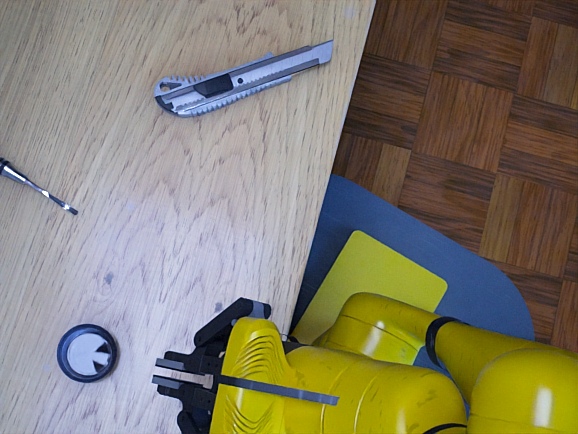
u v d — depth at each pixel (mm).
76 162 861
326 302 1307
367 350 968
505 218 1667
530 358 478
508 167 1685
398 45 1713
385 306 972
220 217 860
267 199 866
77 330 822
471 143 1688
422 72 1706
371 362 569
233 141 874
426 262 1337
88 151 863
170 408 826
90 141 865
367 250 1325
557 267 1657
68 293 839
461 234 1657
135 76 879
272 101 884
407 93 1697
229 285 849
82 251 846
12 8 883
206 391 670
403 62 1707
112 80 877
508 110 1704
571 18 1745
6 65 873
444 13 1730
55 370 826
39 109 867
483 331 898
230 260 854
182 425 685
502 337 880
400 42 1714
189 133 873
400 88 1698
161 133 871
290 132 879
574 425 461
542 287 1649
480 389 488
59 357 814
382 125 1683
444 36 1722
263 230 861
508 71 1718
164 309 842
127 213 855
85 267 844
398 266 1323
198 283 848
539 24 1739
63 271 842
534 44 1731
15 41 877
